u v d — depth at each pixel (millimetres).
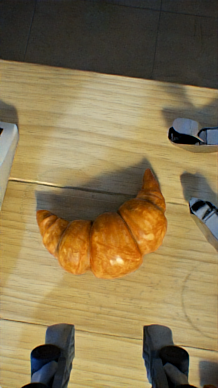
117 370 385
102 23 1445
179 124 387
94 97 447
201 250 411
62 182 425
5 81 450
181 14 1459
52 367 160
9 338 390
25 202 420
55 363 162
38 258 407
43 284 401
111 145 435
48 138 436
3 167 390
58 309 396
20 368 384
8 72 452
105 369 385
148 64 1412
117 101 447
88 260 369
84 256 365
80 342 390
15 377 382
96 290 401
